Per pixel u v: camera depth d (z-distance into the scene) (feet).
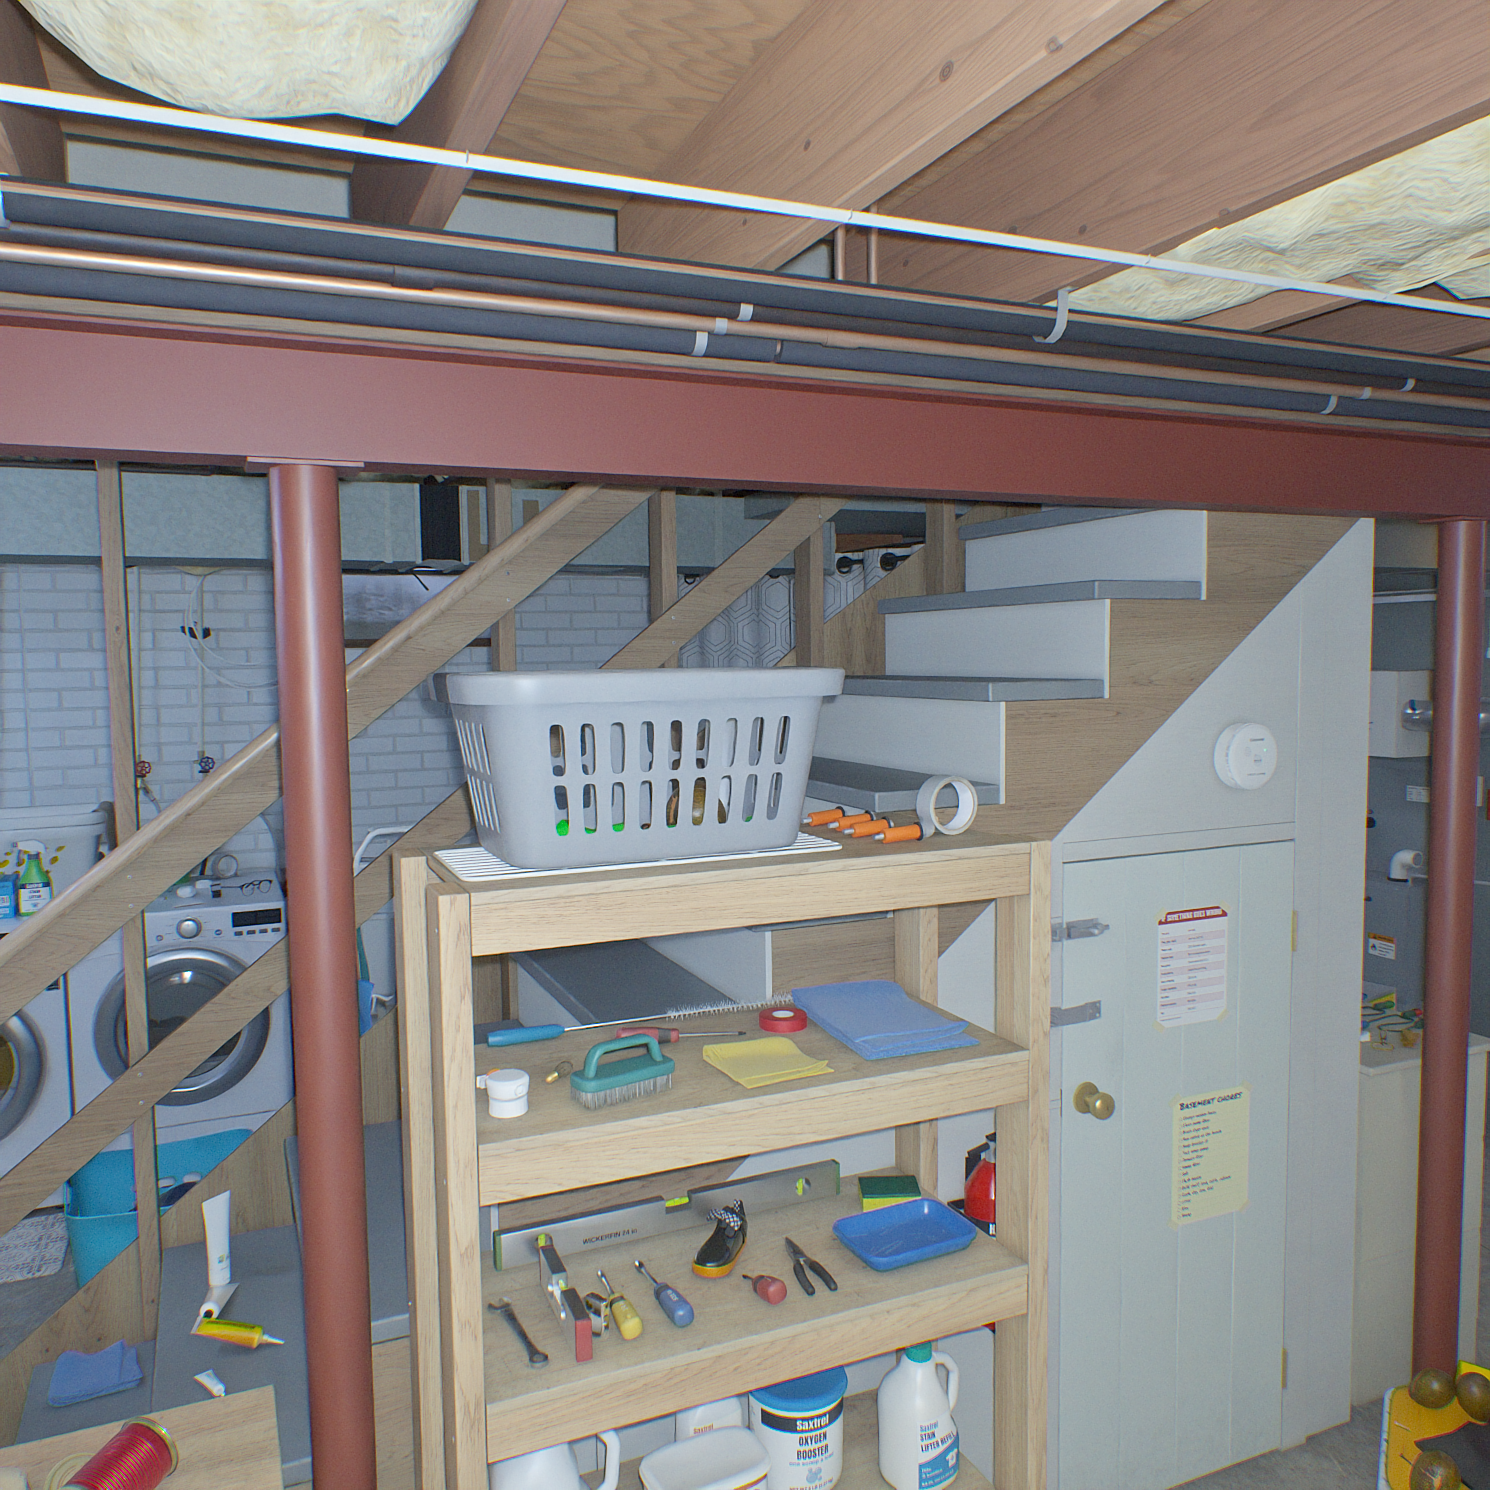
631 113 5.183
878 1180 6.889
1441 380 6.354
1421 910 15.213
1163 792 8.149
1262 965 8.613
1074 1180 8.053
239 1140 10.455
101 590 15.541
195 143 5.424
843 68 4.102
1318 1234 9.036
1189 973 8.338
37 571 15.241
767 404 6.394
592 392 6.012
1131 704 7.980
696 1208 6.586
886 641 10.382
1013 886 5.953
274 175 8.604
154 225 3.889
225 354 5.338
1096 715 7.870
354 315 4.922
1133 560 8.748
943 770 8.185
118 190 3.845
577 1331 5.322
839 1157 7.317
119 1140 13.416
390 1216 7.427
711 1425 6.507
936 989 7.027
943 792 7.435
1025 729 7.651
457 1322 4.966
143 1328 8.663
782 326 5.408
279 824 16.578
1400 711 15.071
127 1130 13.440
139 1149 8.307
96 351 5.139
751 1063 5.845
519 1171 5.037
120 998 13.204
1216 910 8.400
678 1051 6.097
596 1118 5.229
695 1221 6.589
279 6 2.869
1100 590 7.816
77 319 4.967
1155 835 8.138
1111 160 4.829
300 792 5.476
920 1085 5.811
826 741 9.720
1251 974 8.576
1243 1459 8.866
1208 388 6.712
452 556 10.649
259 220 3.955
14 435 5.039
